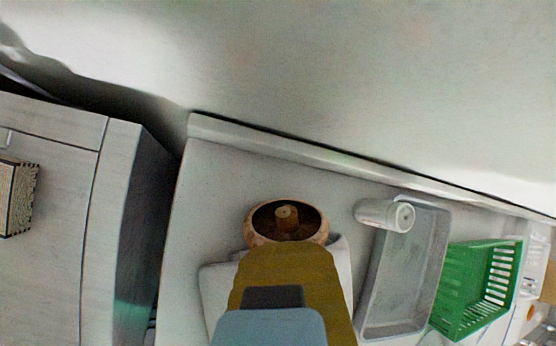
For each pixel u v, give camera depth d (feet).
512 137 0.491
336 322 0.491
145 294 1.605
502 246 1.803
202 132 0.899
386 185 1.457
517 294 1.651
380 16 0.268
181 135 1.547
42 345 0.527
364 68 0.398
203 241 1.073
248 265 0.734
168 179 2.175
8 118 0.546
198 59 0.474
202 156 1.093
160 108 0.933
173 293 1.007
